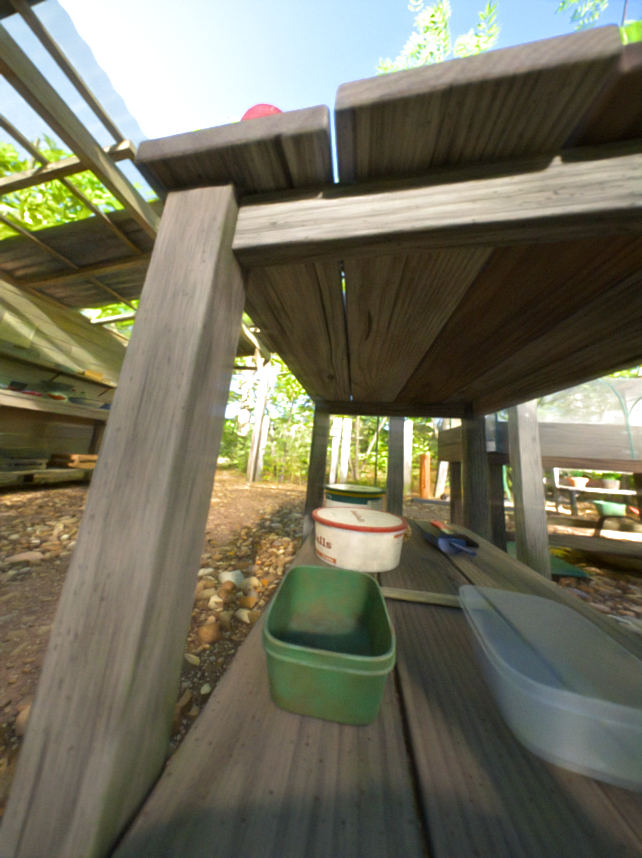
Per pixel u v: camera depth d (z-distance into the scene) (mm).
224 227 171
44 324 2331
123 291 2418
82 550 135
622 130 141
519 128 143
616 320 316
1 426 2090
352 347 439
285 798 129
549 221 146
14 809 113
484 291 278
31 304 2232
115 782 113
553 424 993
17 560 836
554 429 988
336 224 167
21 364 2190
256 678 196
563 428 984
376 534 394
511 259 233
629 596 837
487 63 127
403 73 135
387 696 188
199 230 171
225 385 185
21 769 116
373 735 161
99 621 125
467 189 155
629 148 142
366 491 606
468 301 297
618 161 142
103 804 108
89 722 115
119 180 1357
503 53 126
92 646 122
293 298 311
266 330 396
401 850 114
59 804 110
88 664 121
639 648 256
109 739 112
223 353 180
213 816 121
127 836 113
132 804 123
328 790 133
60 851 106
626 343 329
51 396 1931
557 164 148
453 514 1361
